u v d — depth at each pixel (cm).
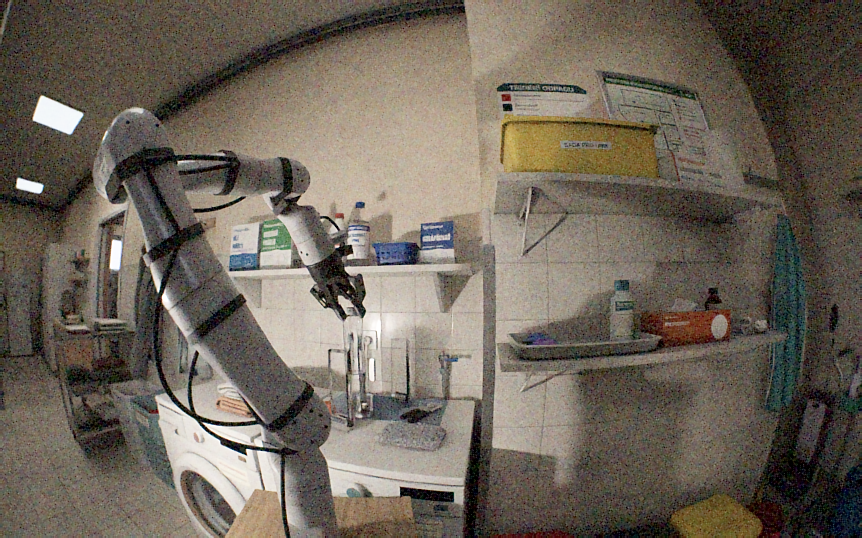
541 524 68.2
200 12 89.4
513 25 79.6
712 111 64.3
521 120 53.9
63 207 250.2
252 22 113.3
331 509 36.5
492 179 78.0
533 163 54.3
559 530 61.4
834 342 54.4
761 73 83.7
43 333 175.9
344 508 49.2
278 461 35.0
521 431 72.2
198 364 126.8
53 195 204.7
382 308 123.0
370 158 128.5
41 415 82.4
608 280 70.6
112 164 17.1
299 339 129.5
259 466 67.5
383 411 97.4
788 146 82.0
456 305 117.6
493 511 71.4
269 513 42.6
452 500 55.9
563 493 68.1
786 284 53.7
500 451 72.7
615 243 70.7
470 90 122.2
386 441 73.1
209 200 148.1
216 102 157.0
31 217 185.2
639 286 68.7
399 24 132.7
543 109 76.1
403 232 123.3
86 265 195.4
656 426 64.4
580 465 68.0
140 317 128.0
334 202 130.3
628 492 63.8
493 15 81.2
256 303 131.0
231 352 28.1
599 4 73.7
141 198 20.1
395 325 121.5
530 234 75.2
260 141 142.9
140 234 166.1
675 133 67.1
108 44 69.1
